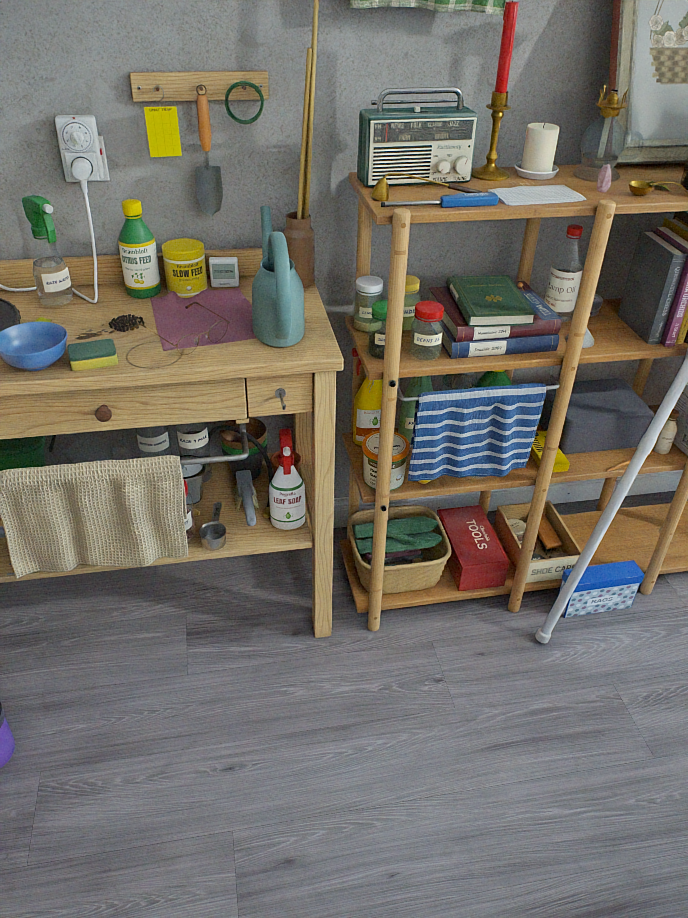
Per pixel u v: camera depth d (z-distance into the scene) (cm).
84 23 135.1
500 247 176.3
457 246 174.1
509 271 180.5
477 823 148.9
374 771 157.3
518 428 155.4
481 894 138.3
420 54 148.3
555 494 226.4
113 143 147.7
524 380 200.7
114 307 151.5
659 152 151.9
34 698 169.9
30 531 142.0
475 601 196.1
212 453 196.2
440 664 179.7
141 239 148.0
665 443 177.1
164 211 157.3
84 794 152.1
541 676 177.5
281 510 166.1
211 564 205.0
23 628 185.9
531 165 144.3
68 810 149.4
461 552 190.0
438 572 187.6
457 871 141.5
